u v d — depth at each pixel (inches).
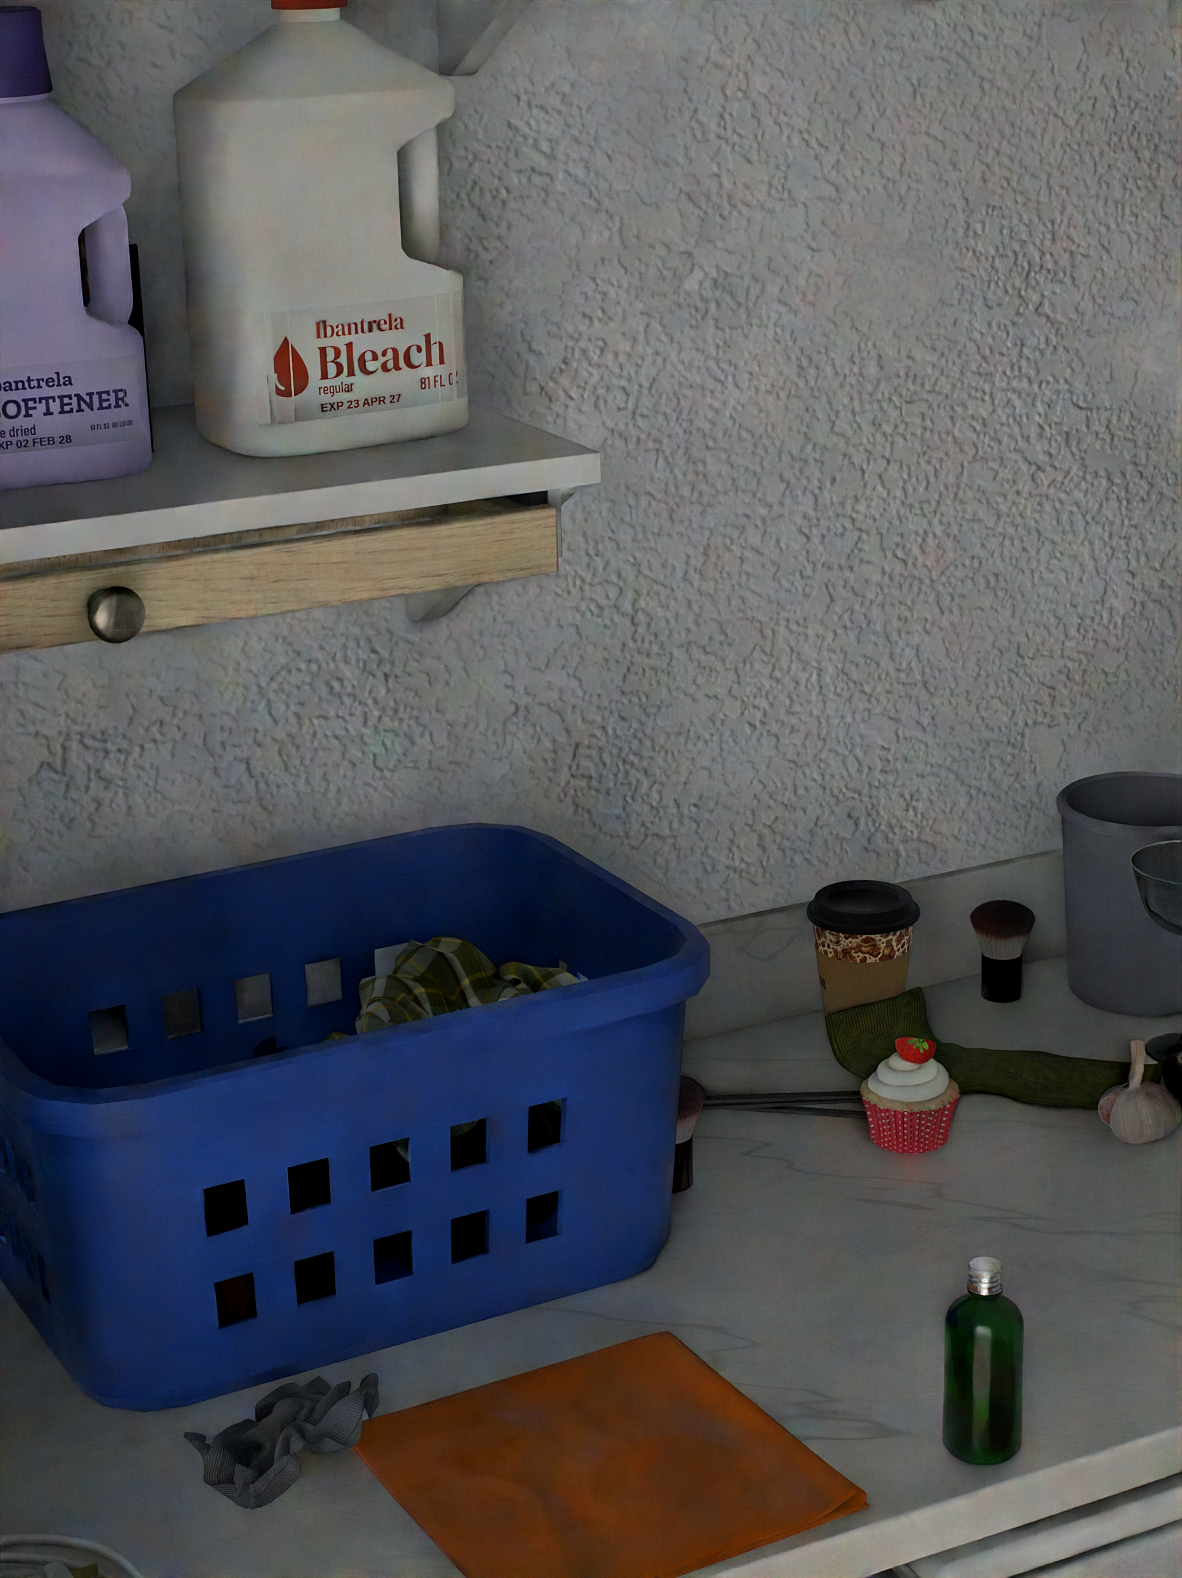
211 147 63.75
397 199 65.15
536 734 79.99
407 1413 64.42
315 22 64.54
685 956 68.20
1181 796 87.43
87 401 63.14
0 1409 65.70
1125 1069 81.17
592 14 74.65
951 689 86.07
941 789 86.96
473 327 75.63
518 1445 63.34
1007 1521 62.01
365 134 64.31
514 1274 68.74
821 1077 81.99
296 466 64.85
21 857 74.06
